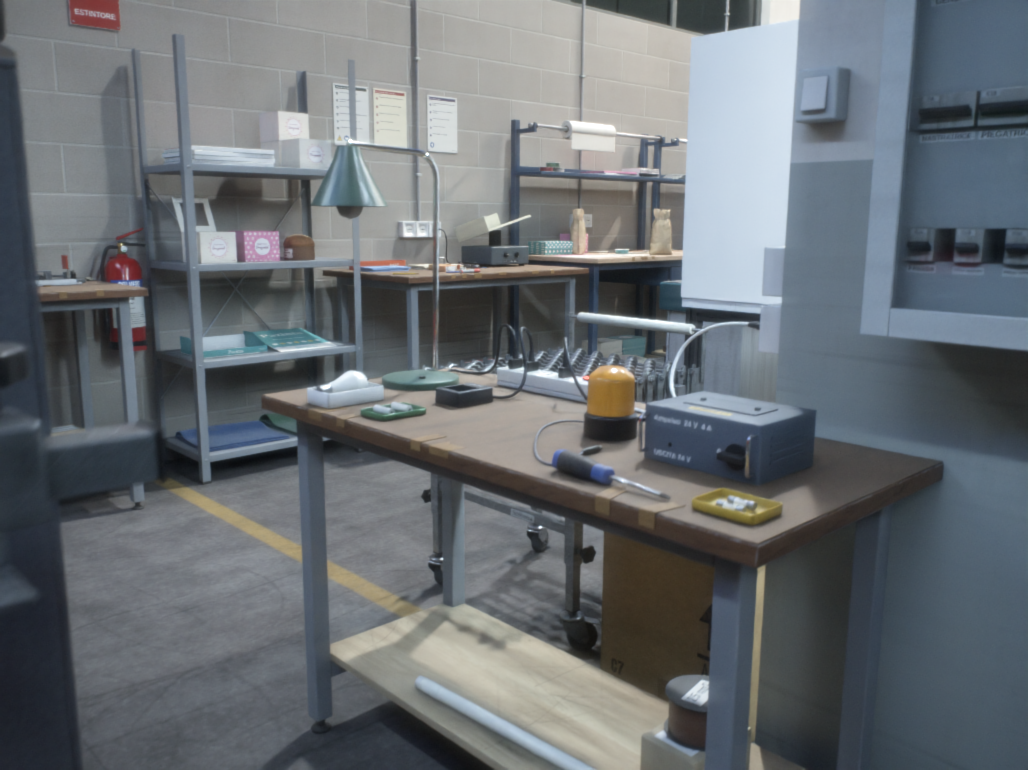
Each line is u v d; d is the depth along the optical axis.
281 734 1.938
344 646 1.957
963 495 1.332
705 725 1.442
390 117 4.675
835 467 1.308
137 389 3.970
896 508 1.410
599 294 6.007
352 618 2.502
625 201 6.058
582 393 1.685
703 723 1.441
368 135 4.599
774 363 3.761
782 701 1.609
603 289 6.028
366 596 2.648
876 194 1.206
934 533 1.371
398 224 4.805
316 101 4.375
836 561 1.497
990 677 1.336
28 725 0.632
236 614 2.523
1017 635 1.301
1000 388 1.276
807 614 1.550
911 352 1.363
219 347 4.027
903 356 1.372
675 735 1.473
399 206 4.797
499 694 1.763
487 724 1.634
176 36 3.418
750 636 1.114
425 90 4.808
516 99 5.261
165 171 3.645
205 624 2.460
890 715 1.461
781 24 2.527
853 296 1.419
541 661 1.896
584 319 2.871
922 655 1.409
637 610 2.052
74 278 3.562
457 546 2.139
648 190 6.209
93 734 1.934
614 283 6.098
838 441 1.462
